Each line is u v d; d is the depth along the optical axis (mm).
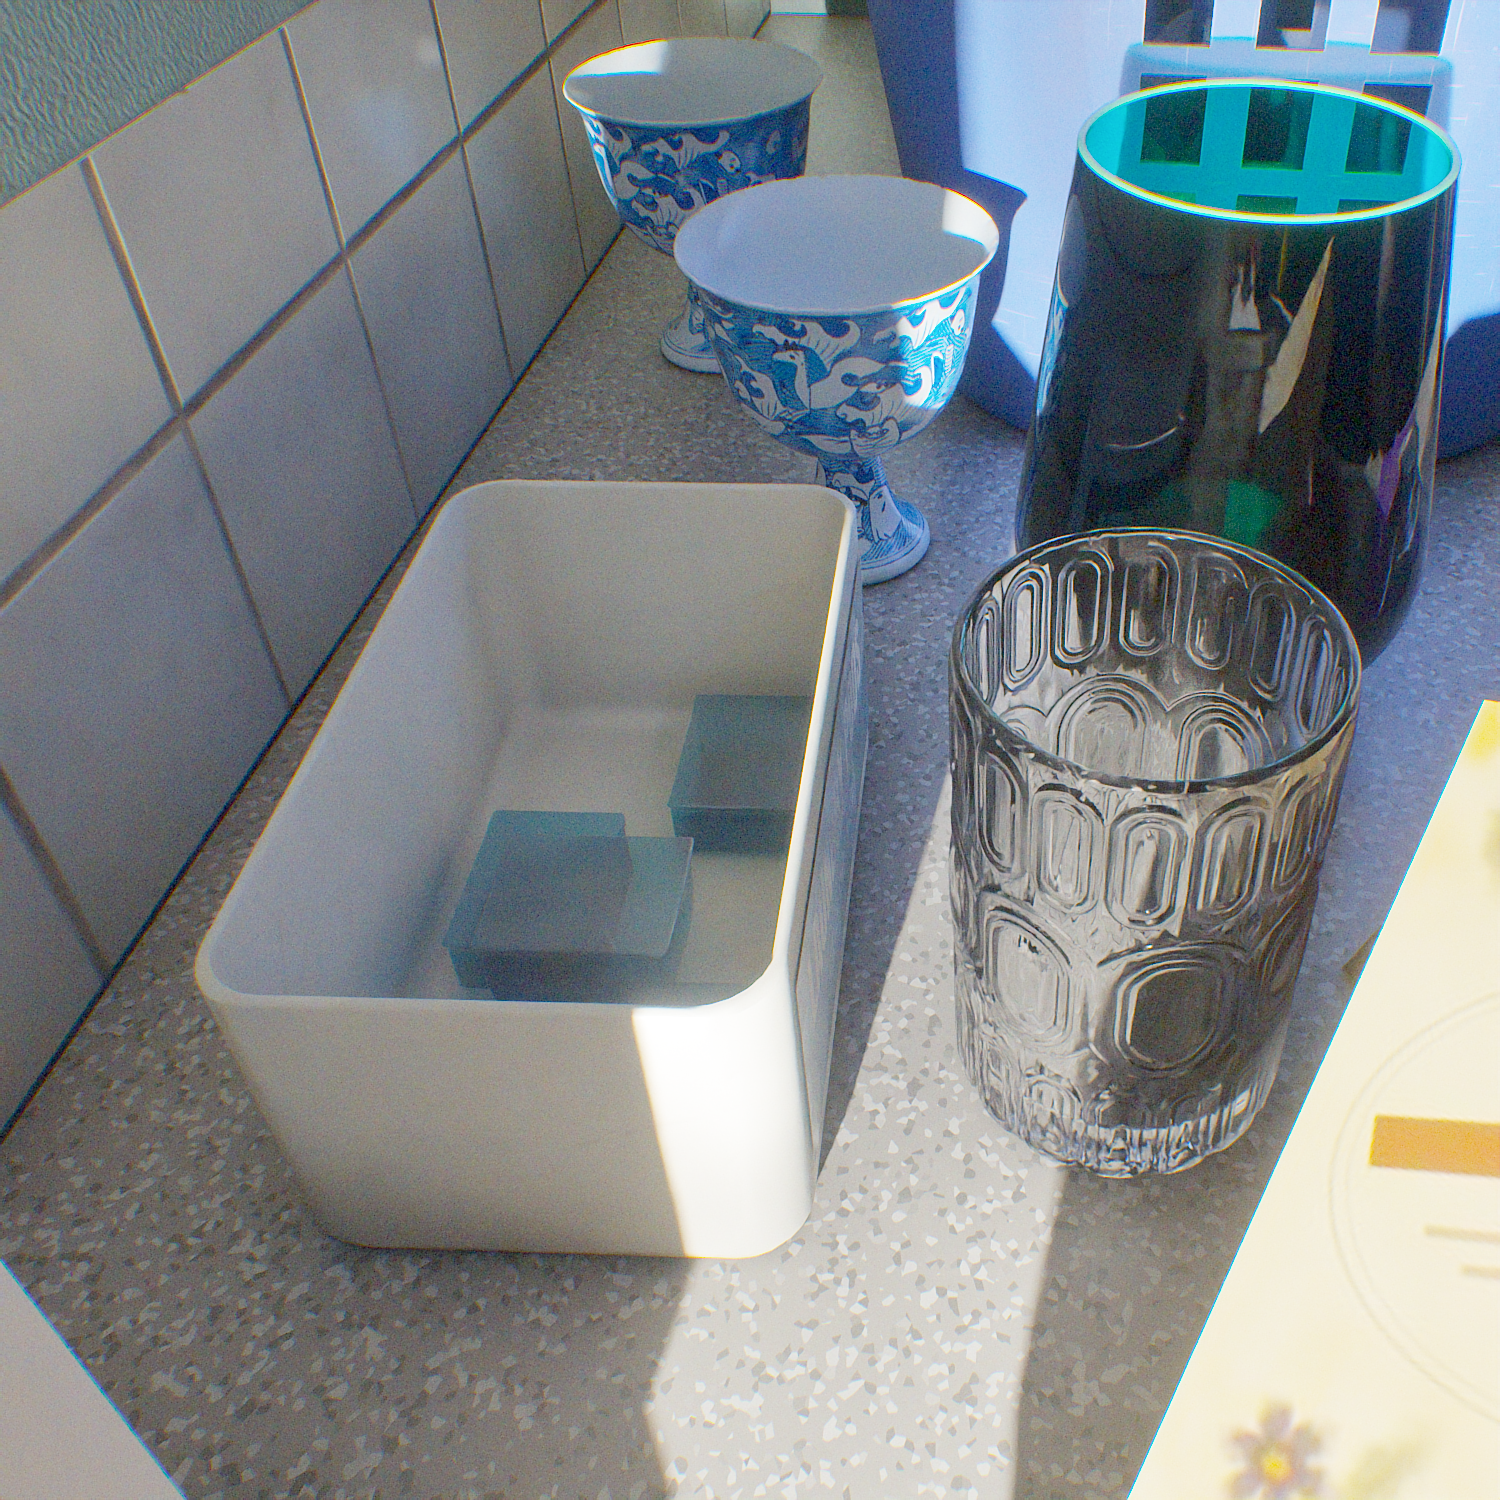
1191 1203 303
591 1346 281
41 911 324
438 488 510
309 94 412
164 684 363
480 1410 272
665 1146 266
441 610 356
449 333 511
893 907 366
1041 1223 300
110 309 335
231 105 376
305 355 419
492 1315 286
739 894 365
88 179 325
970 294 417
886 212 459
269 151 394
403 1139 268
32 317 310
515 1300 288
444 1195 279
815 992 288
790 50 559
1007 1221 300
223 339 379
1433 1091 231
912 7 443
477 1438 268
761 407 423
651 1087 255
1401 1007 242
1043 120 443
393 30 458
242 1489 262
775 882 368
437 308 500
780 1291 289
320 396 428
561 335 606
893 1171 309
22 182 308
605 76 552
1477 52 409
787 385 410
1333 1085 240
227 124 375
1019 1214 302
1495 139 427
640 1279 291
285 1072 256
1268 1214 232
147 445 351
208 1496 261
